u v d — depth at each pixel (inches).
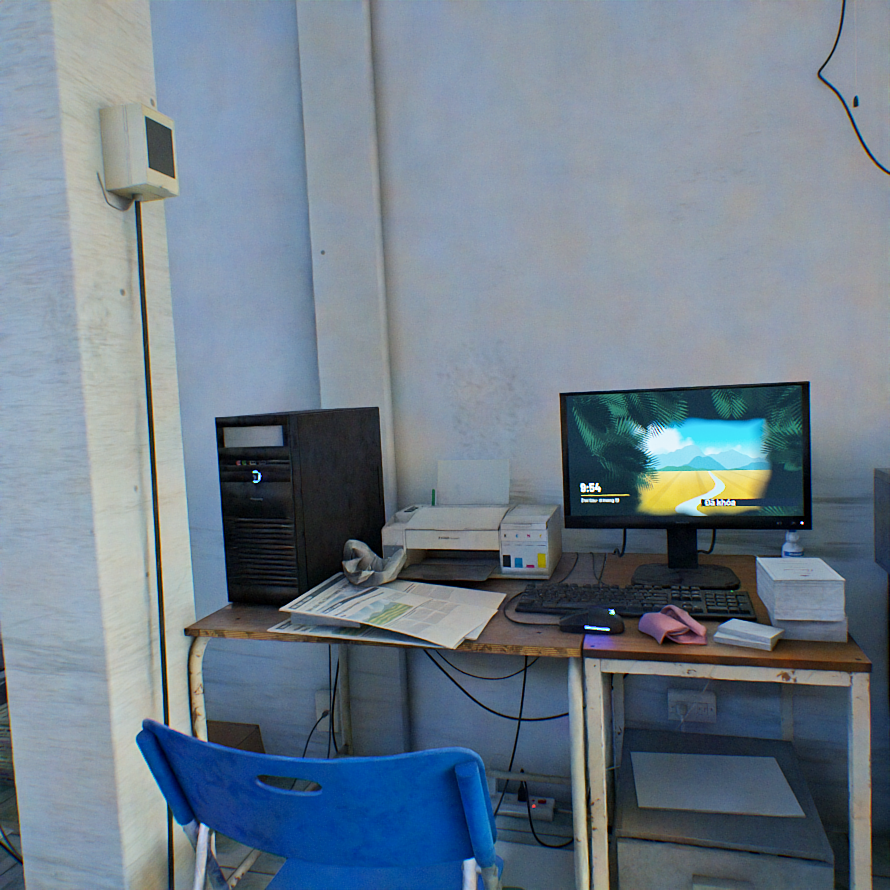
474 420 80.75
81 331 47.22
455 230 79.64
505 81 76.87
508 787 83.06
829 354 70.32
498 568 67.51
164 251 55.47
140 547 51.94
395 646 51.21
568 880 64.58
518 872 65.98
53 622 49.58
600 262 75.62
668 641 48.04
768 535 73.17
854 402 70.05
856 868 44.01
